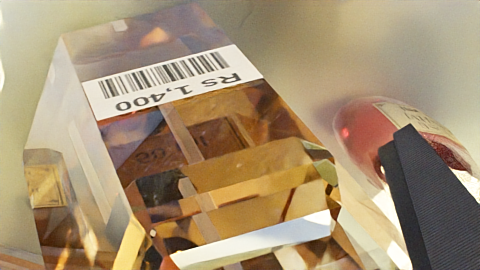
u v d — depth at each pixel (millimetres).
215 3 392
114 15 382
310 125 427
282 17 403
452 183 75
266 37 404
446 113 446
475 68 440
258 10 398
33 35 375
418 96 437
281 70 413
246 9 397
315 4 405
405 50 426
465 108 448
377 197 453
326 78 420
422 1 418
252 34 402
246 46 403
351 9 410
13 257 165
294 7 402
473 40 434
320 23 409
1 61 376
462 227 69
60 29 378
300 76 416
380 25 417
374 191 452
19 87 382
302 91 419
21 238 409
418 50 428
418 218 74
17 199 402
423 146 83
